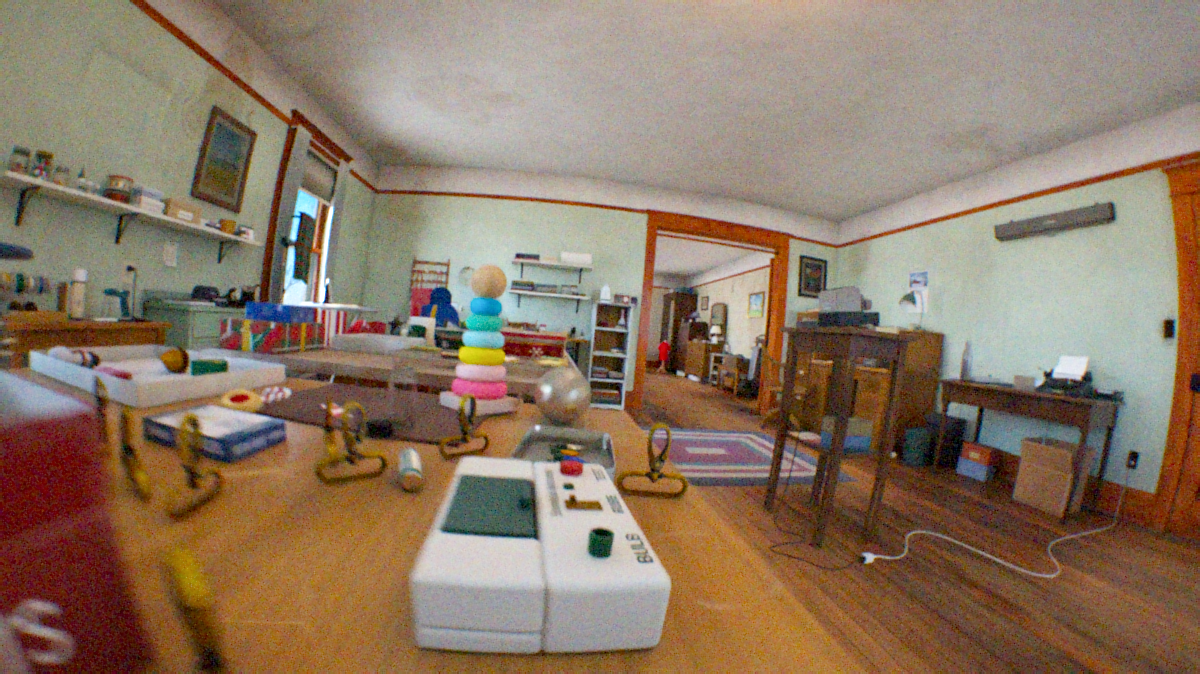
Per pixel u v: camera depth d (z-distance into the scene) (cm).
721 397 621.6
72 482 5.0
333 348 84.8
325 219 340.5
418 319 123.1
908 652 77.0
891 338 142.2
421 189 434.7
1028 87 133.4
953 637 77.3
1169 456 89.0
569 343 453.9
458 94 279.6
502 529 14.5
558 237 448.4
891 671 71.5
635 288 456.7
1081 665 45.0
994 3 95.9
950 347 292.4
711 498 205.5
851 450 154.9
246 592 11.1
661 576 12.2
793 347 187.5
